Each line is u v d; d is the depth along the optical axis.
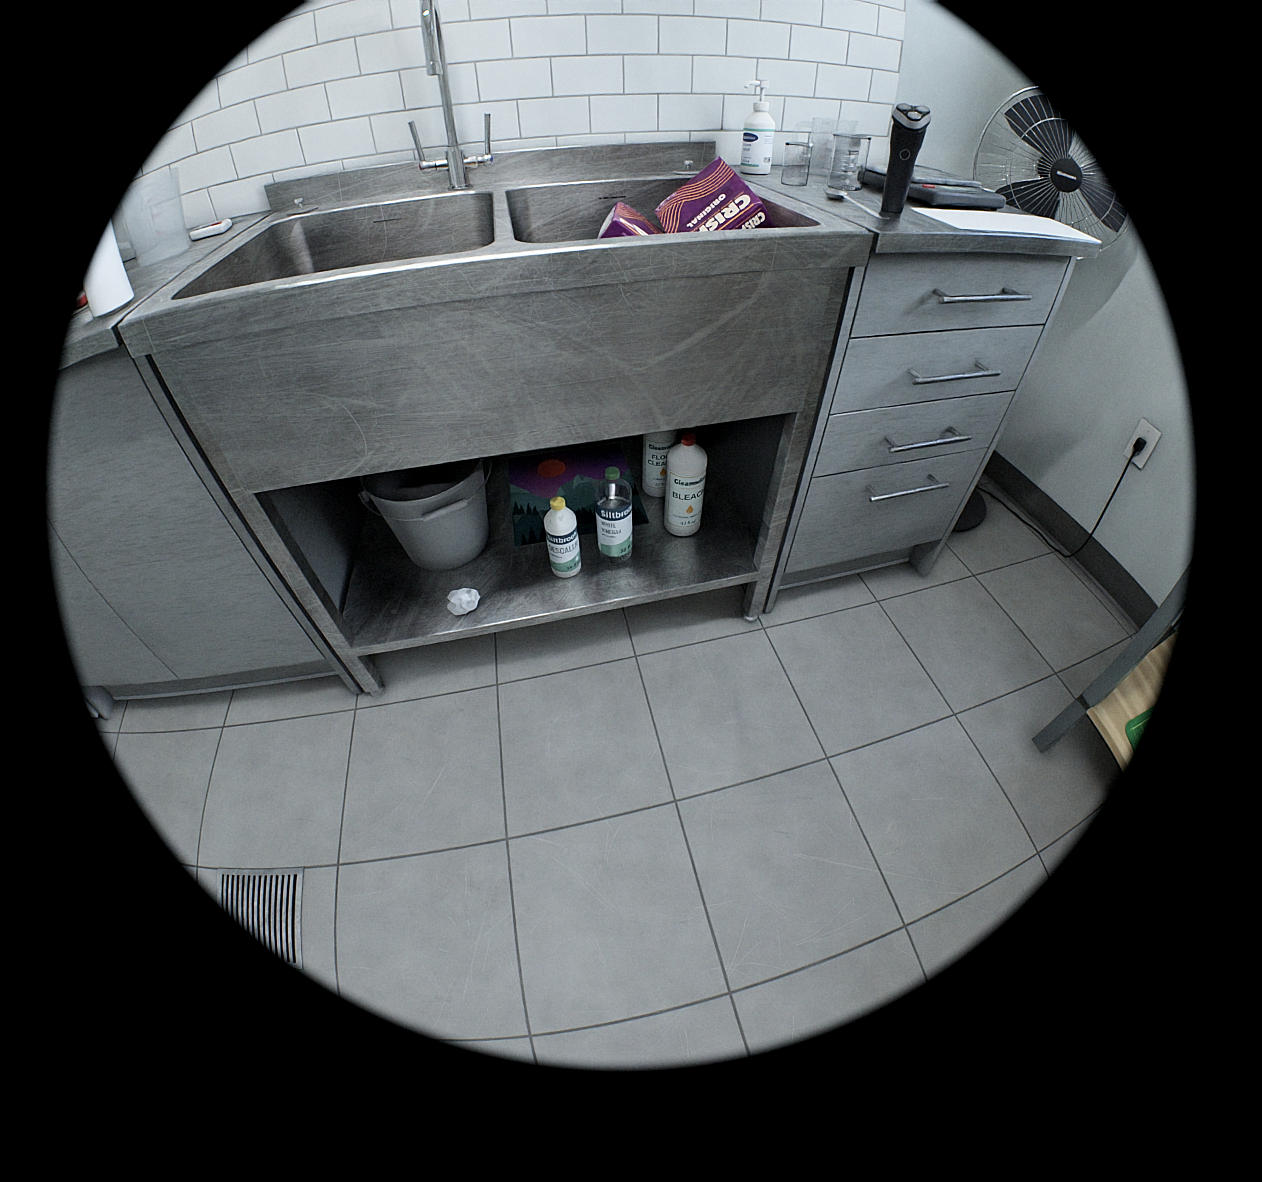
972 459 1.063
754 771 0.973
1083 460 1.287
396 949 0.735
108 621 0.817
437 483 1.224
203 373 0.571
